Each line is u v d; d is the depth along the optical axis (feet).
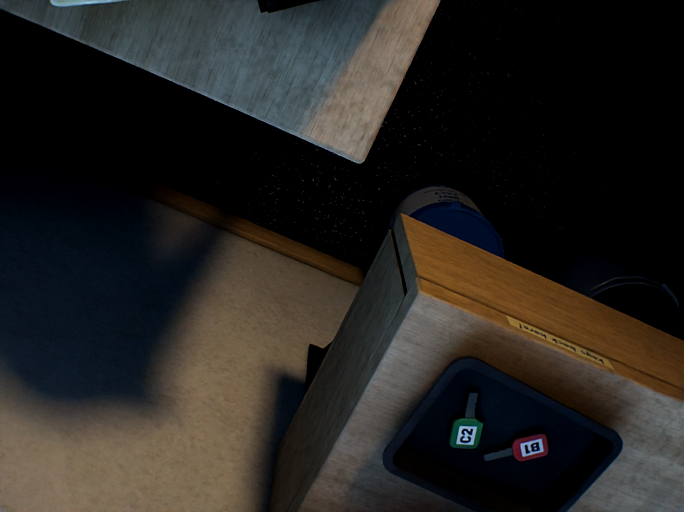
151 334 2.773
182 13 1.232
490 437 1.659
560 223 4.371
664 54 3.950
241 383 2.749
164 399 2.430
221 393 2.624
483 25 3.903
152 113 4.102
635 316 4.318
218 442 2.350
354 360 1.847
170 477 2.088
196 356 2.779
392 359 1.587
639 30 3.899
